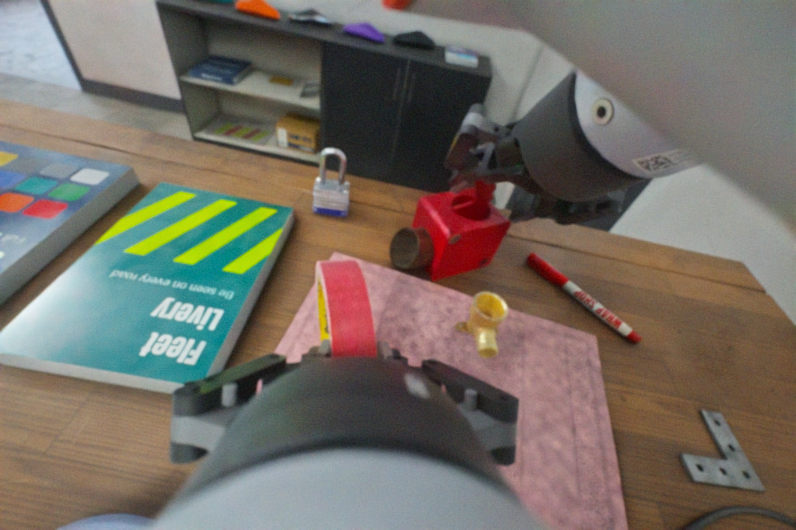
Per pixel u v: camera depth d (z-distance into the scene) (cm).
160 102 227.0
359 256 37.7
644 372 33.1
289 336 29.3
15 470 20.8
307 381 7.8
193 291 28.8
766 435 30.5
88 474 21.2
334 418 5.7
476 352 31.2
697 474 26.7
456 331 32.4
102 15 195.1
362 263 36.6
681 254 47.9
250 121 224.3
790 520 25.4
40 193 33.7
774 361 36.8
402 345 30.5
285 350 28.4
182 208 35.4
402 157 193.1
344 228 40.5
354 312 20.0
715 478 26.7
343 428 5.4
